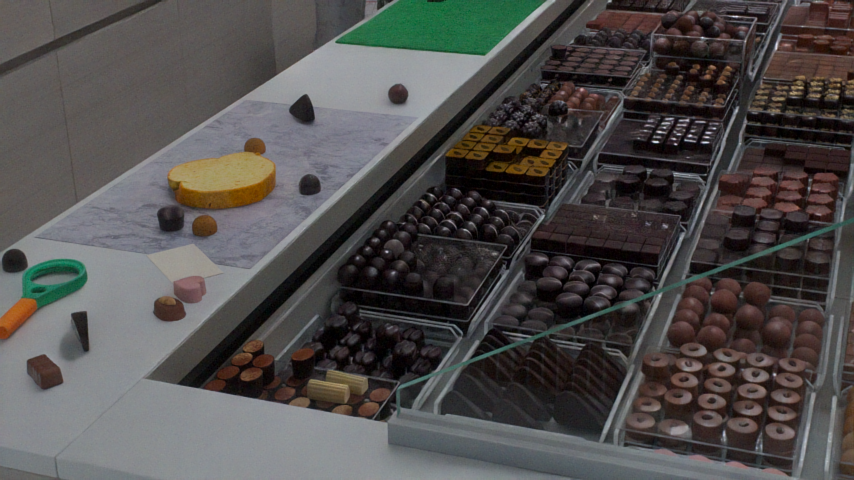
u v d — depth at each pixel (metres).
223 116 1.742
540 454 0.964
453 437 0.985
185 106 3.873
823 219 1.643
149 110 3.683
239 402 1.069
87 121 3.399
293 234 1.382
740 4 2.524
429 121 1.737
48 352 1.151
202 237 1.376
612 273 1.509
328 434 1.023
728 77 2.088
